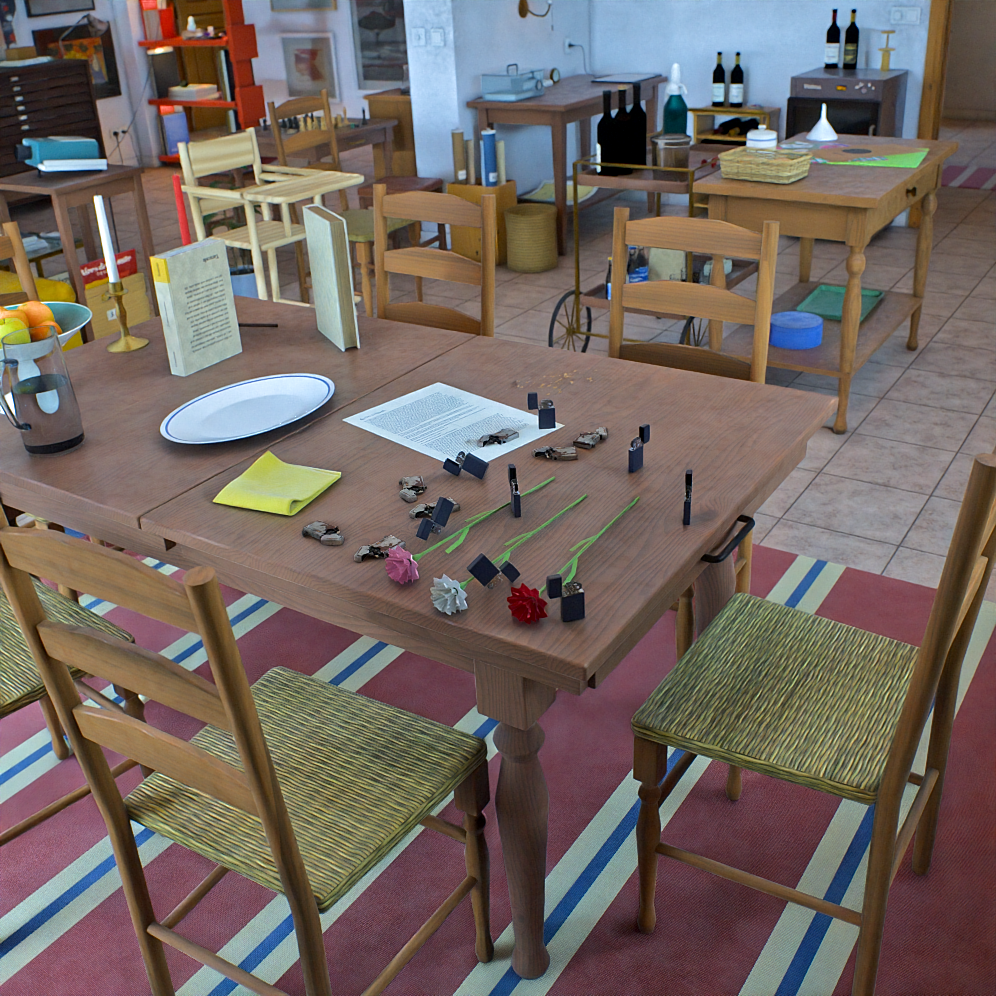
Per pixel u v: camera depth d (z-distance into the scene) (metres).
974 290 4.990
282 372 2.258
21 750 2.393
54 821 2.189
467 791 1.653
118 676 1.296
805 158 3.462
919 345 4.382
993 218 6.157
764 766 1.581
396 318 2.915
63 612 2.025
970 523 1.270
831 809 2.119
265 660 2.658
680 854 1.762
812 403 1.982
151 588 1.147
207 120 10.678
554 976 1.809
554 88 5.995
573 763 2.277
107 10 8.422
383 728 1.685
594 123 6.855
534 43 6.140
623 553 1.542
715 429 1.901
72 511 1.922
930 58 5.631
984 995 1.726
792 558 2.961
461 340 2.380
